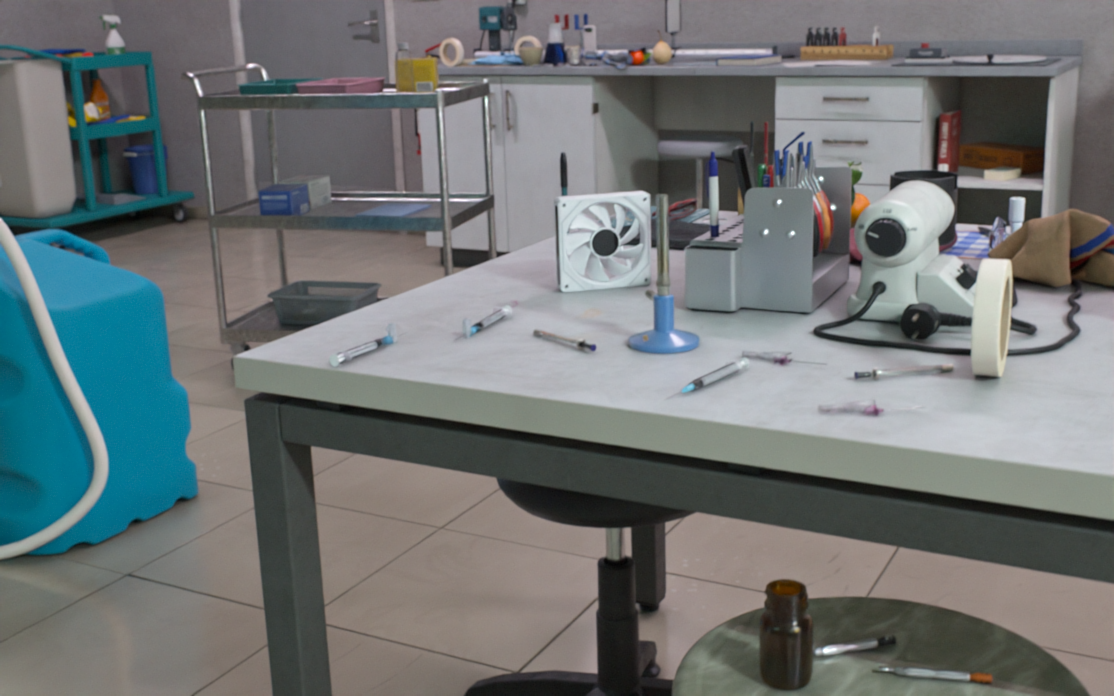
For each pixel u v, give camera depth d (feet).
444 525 9.149
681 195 18.072
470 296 5.276
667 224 4.360
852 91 14.523
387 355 4.443
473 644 7.449
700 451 3.704
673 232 6.368
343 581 8.308
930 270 4.630
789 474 3.679
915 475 3.413
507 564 8.479
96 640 7.636
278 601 4.692
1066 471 3.223
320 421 4.390
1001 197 15.897
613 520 5.372
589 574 8.296
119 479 9.081
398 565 8.516
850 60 15.585
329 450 10.731
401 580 8.296
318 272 17.764
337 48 20.287
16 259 8.124
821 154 14.861
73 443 8.719
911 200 4.624
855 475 3.494
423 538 8.930
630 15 17.804
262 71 13.324
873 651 3.951
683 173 17.979
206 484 10.059
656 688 6.127
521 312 4.984
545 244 6.317
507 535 8.938
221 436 11.161
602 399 3.891
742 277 4.885
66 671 7.290
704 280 4.857
